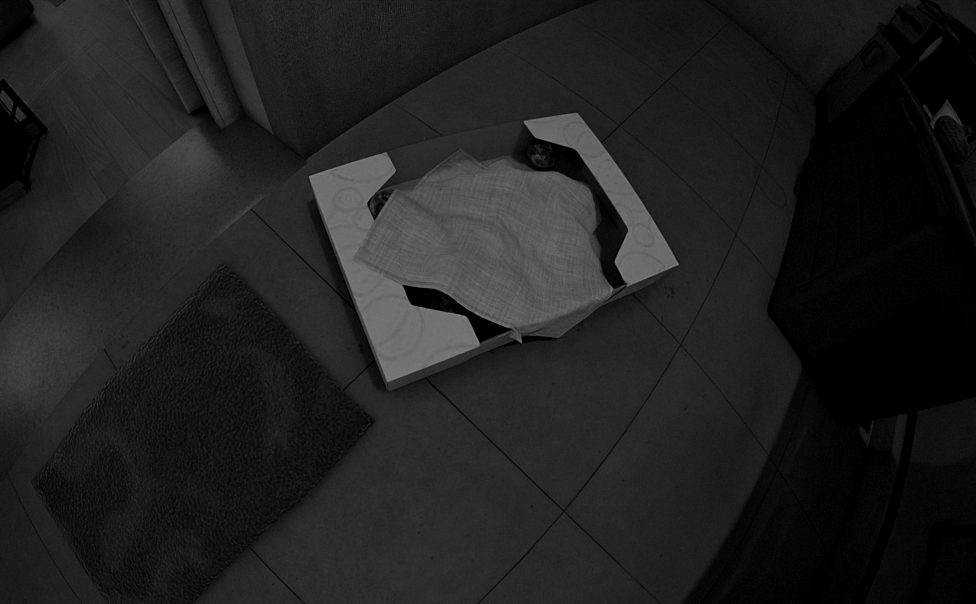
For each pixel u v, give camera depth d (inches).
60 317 25.11
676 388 24.54
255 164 28.46
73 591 19.93
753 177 30.50
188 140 29.34
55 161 29.75
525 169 28.72
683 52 36.20
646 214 23.68
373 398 24.22
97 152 29.71
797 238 26.52
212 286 25.56
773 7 33.01
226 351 24.43
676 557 21.43
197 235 26.81
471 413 24.05
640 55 34.75
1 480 21.60
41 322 24.99
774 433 23.57
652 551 21.63
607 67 33.39
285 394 23.79
